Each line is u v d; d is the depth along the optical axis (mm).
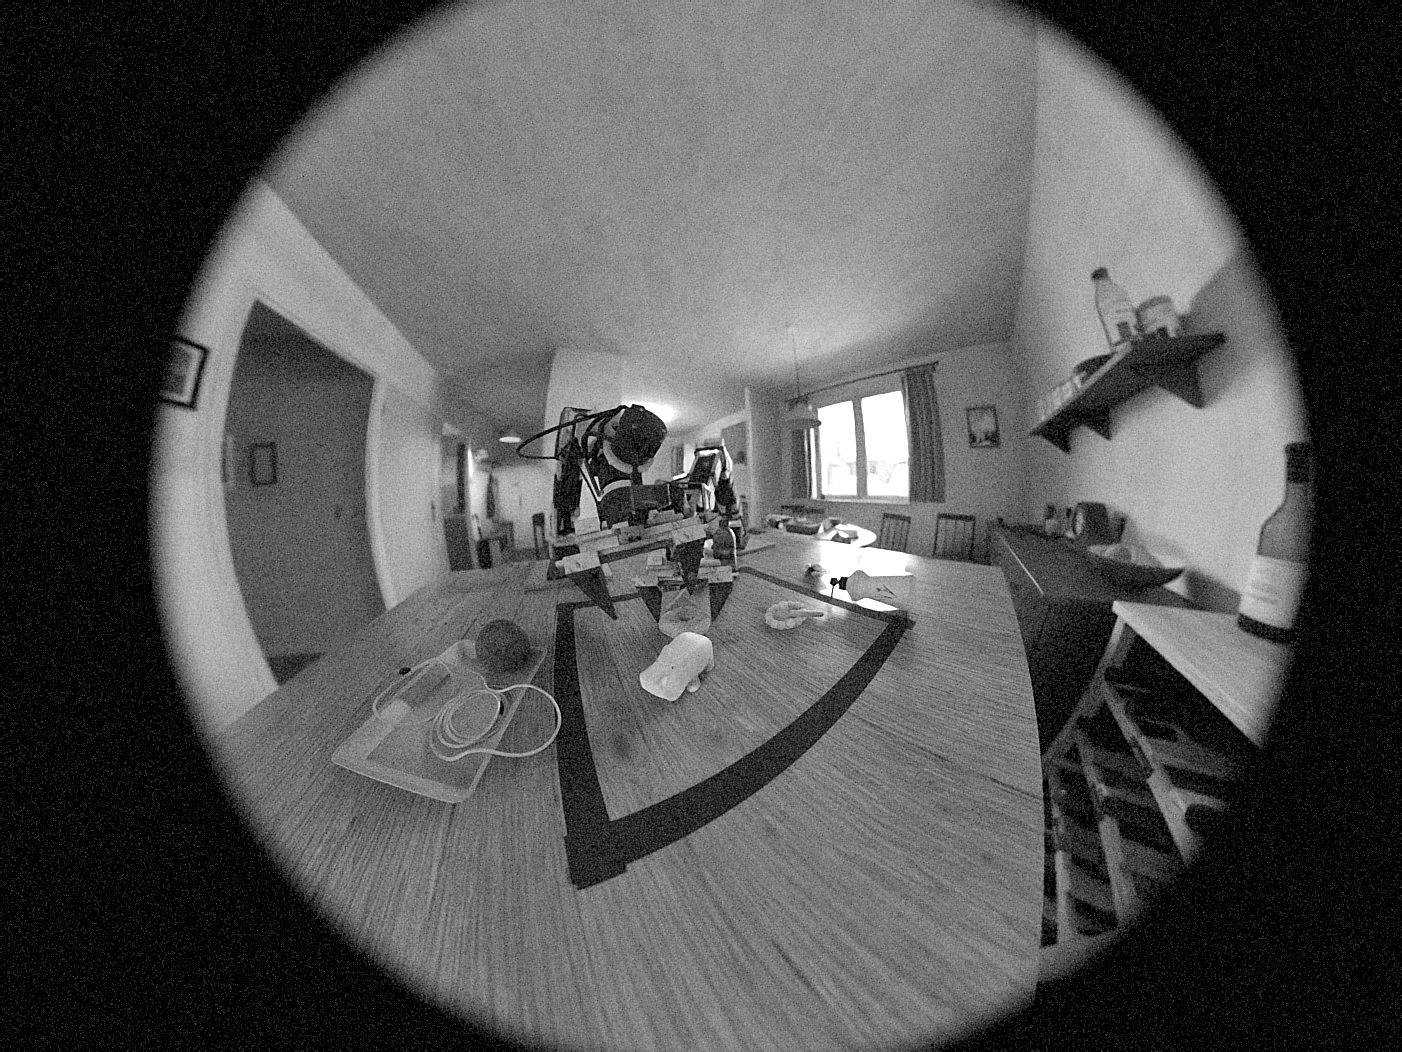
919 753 104
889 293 1047
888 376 2055
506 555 3167
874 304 1200
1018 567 466
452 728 82
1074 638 169
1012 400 1096
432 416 1206
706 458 642
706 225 706
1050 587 257
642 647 310
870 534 1587
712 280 1137
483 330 982
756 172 413
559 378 1635
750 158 350
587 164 274
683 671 215
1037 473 926
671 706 202
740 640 338
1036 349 602
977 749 80
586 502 1904
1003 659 160
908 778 86
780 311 1460
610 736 149
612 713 179
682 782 113
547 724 141
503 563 2865
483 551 2381
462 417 1854
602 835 57
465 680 146
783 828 73
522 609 358
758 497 3176
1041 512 861
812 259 911
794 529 1780
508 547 3394
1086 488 378
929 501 1765
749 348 2042
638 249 808
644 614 414
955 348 1395
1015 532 786
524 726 127
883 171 296
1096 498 314
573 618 365
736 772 125
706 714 194
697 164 372
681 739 159
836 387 2598
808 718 180
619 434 257
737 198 550
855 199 468
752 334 1800
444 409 1403
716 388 3046
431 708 87
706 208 602
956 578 442
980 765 66
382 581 572
